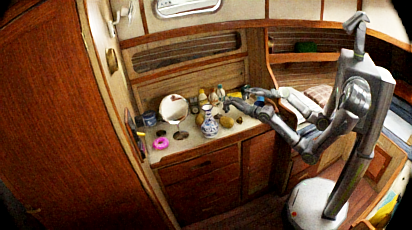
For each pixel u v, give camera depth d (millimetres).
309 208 1226
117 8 1081
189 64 1446
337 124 636
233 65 1590
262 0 1118
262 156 1407
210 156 1221
